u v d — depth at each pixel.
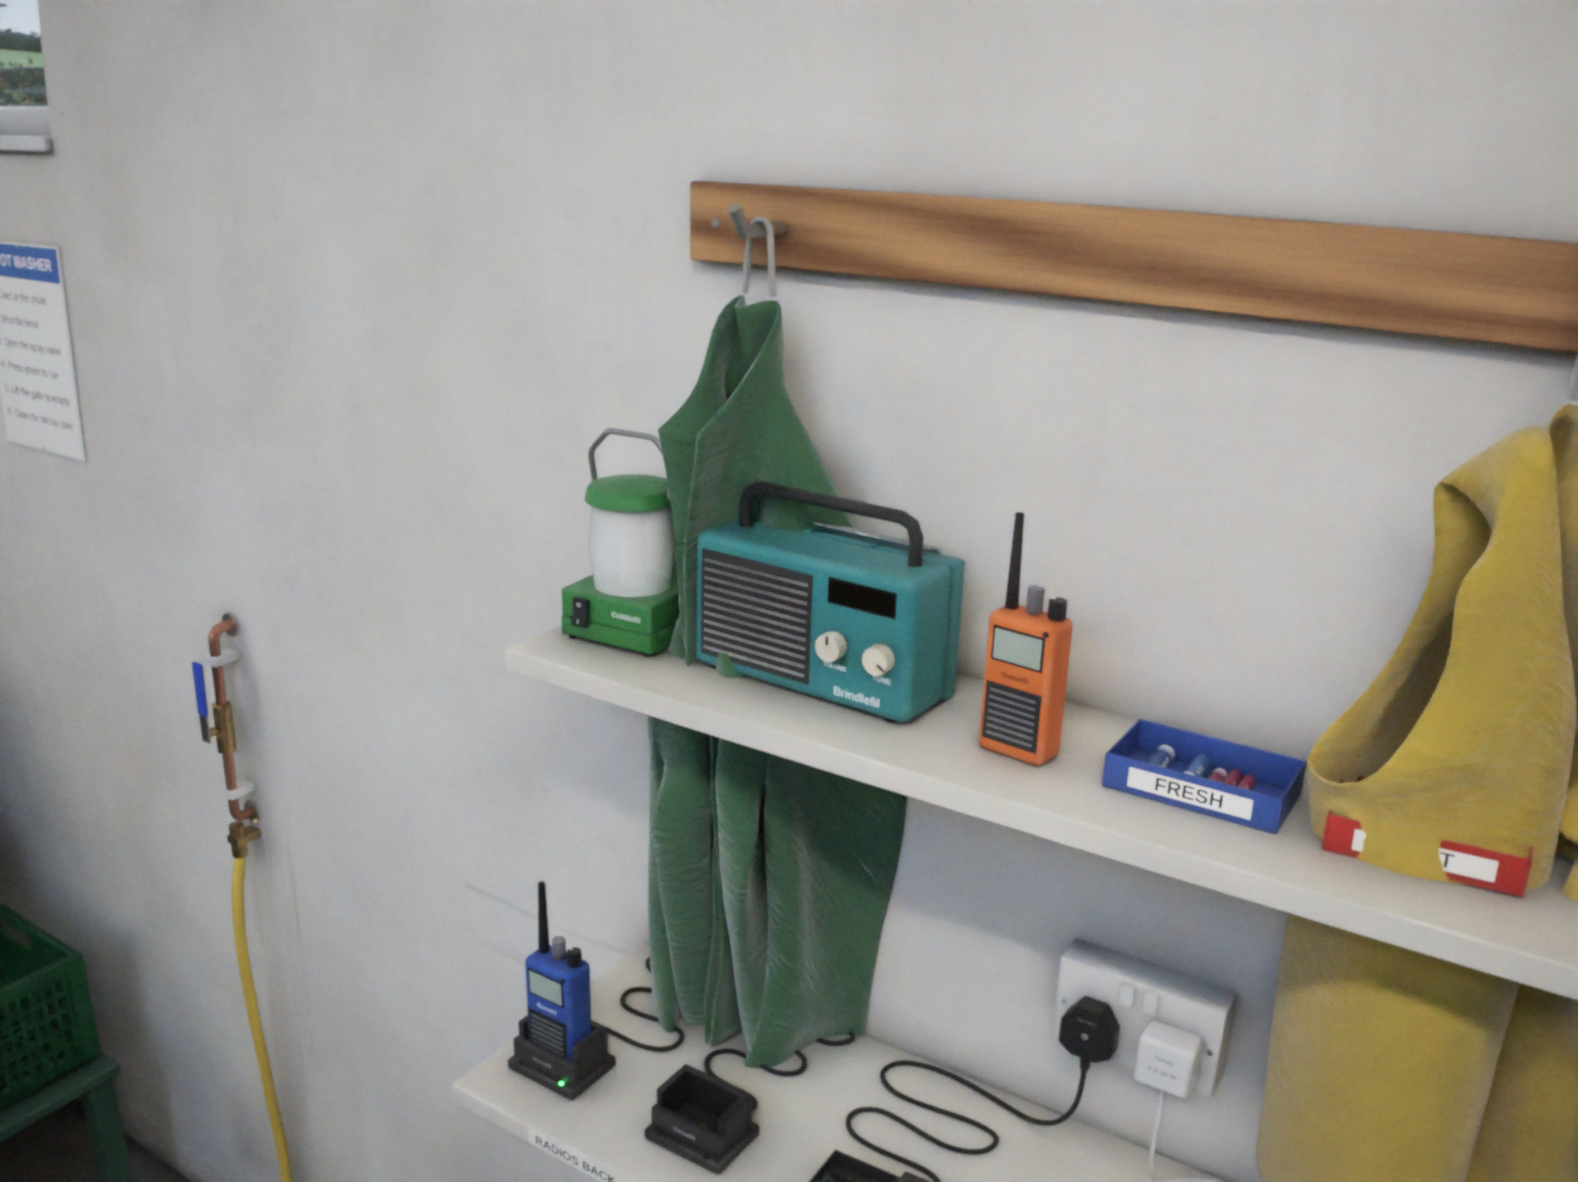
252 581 1.758
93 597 1.995
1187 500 1.054
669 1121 1.208
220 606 1.814
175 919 2.117
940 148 1.089
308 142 1.487
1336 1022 0.960
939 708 1.133
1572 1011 0.899
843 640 1.096
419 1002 1.803
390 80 1.396
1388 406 0.955
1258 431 1.010
